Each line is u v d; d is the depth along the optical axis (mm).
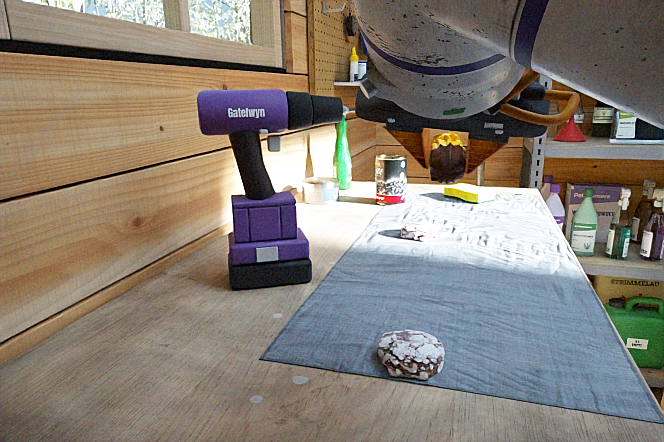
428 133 413
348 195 1228
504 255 766
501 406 405
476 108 272
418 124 352
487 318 559
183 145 769
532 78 276
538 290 634
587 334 519
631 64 146
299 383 442
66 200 555
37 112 511
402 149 2221
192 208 806
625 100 161
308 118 626
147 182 691
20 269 504
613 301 1816
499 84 258
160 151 714
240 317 573
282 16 1172
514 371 453
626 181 1987
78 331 545
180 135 760
